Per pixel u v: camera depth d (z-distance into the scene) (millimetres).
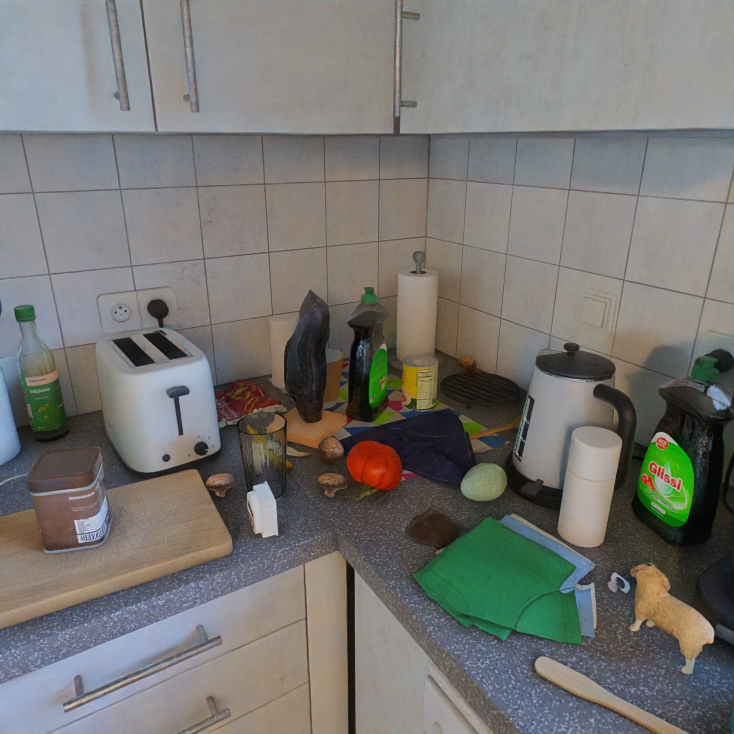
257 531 820
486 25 797
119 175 1102
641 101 630
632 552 803
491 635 668
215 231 1232
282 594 888
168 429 957
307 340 1057
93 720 779
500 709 581
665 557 794
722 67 556
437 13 875
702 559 790
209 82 834
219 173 1198
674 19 585
